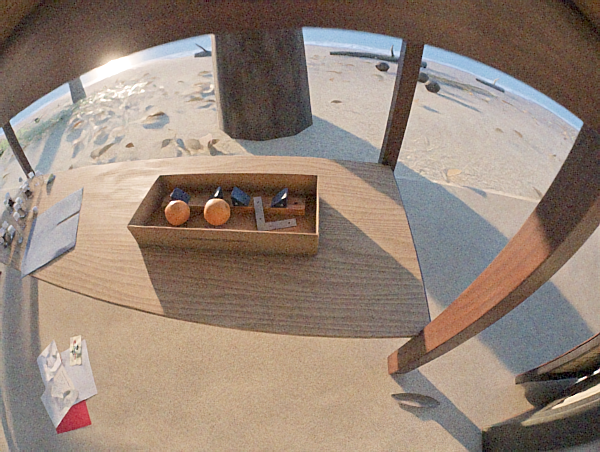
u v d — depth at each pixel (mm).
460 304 331
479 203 1078
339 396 573
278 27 85
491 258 857
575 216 129
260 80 1151
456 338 344
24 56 59
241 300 519
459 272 818
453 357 620
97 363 568
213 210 597
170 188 732
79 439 379
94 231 640
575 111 75
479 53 77
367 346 663
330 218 676
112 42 79
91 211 701
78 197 754
